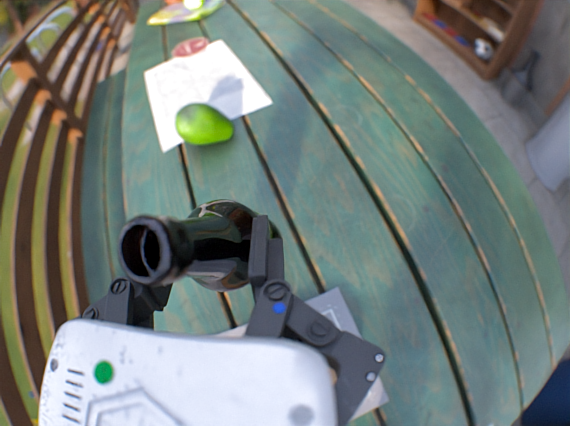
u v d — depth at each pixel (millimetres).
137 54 554
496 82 1678
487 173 373
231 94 447
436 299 293
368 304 297
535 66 1171
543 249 305
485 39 1566
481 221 336
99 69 1346
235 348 61
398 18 2059
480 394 221
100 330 60
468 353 254
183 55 518
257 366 57
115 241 656
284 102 434
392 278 309
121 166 765
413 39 1852
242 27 569
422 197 355
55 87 743
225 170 379
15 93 2164
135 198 363
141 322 101
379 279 309
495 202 349
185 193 364
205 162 386
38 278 1003
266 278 100
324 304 297
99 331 60
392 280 308
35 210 1197
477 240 323
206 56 511
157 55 536
